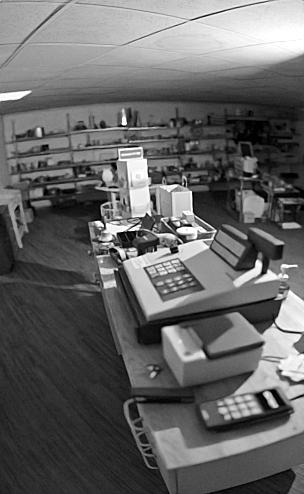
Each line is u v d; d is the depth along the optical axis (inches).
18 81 89.79
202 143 242.60
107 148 227.89
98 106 210.70
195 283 35.95
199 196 243.30
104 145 219.07
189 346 26.97
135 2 33.76
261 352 27.34
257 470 27.91
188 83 130.27
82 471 39.99
